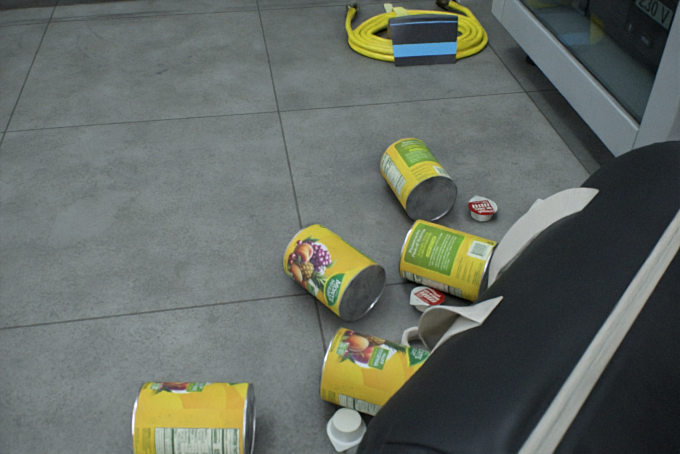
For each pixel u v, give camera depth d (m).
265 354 0.760
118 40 1.388
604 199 0.616
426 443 0.422
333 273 0.764
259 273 0.861
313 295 0.803
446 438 0.415
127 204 0.970
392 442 0.446
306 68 1.300
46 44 1.373
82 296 0.829
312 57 1.336
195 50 1.355
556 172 1.037
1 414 0.698
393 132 1.124
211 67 1.299
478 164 1.053
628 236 0.541
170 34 1.412
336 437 0.676
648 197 0.589
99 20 1.465
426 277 0.805
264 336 0.781
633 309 0.475
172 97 1.209
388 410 0.481
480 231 0.928
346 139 1.107
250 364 0.749
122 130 1.122
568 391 0.424
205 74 1.277
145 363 0.750
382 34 1.420
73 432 0.683
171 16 1.483
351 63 1.317
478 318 0.515
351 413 0.683
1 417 0.695
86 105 1.184
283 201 0.978
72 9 1.512
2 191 0.992
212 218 0.947
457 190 1.001
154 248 0.897
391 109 1.182
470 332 0.511
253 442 0.673
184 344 0.771
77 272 0.861
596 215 0.591
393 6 1.535
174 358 0.756
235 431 0.608
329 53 1.350
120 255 0.886
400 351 0.669
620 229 0.552
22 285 0.843
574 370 0.436
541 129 1.133
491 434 0.401
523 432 0.401
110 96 1.209
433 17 1.300
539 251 0.586
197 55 1.338
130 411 0.702
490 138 1.111
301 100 1.205
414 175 0.908
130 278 0.853
